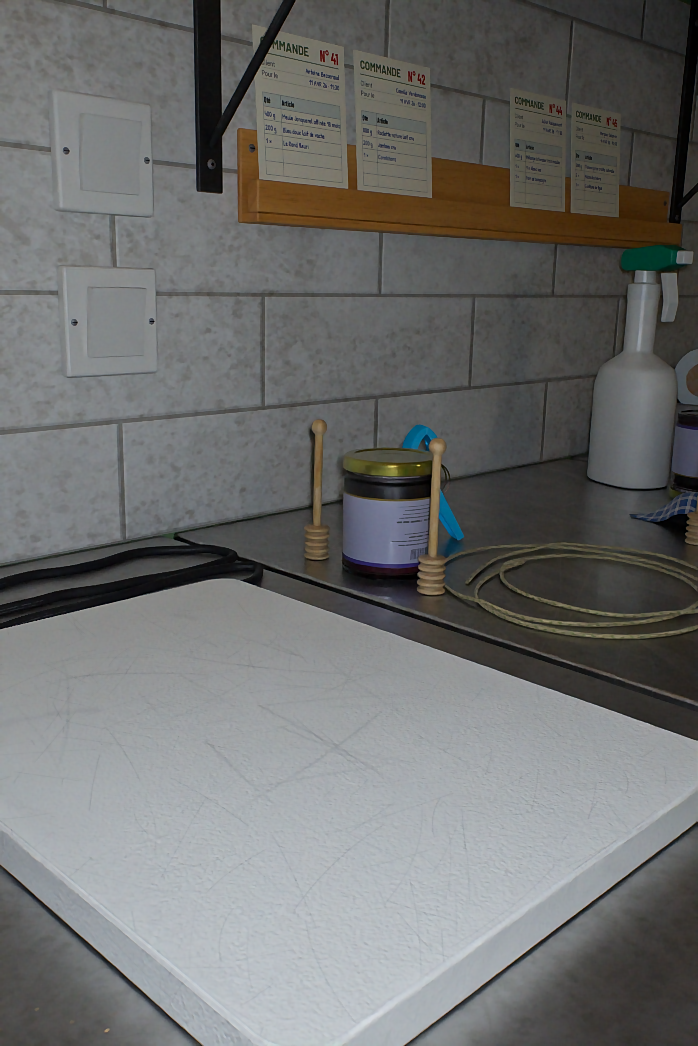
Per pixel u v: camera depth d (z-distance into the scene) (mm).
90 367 763
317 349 939
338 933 310
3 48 687
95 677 503
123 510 820
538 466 1212
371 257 968
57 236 738
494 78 1046
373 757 424
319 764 417
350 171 921
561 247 1185
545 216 1105
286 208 848
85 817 373
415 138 972
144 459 826
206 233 829
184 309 827
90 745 430
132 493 823
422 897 329
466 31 1004
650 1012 306
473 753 430
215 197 829
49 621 583
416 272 1016
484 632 633
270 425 915
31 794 389
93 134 722
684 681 560
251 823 371
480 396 1127
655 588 731
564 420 1257
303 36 863
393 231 944
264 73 837
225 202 837
